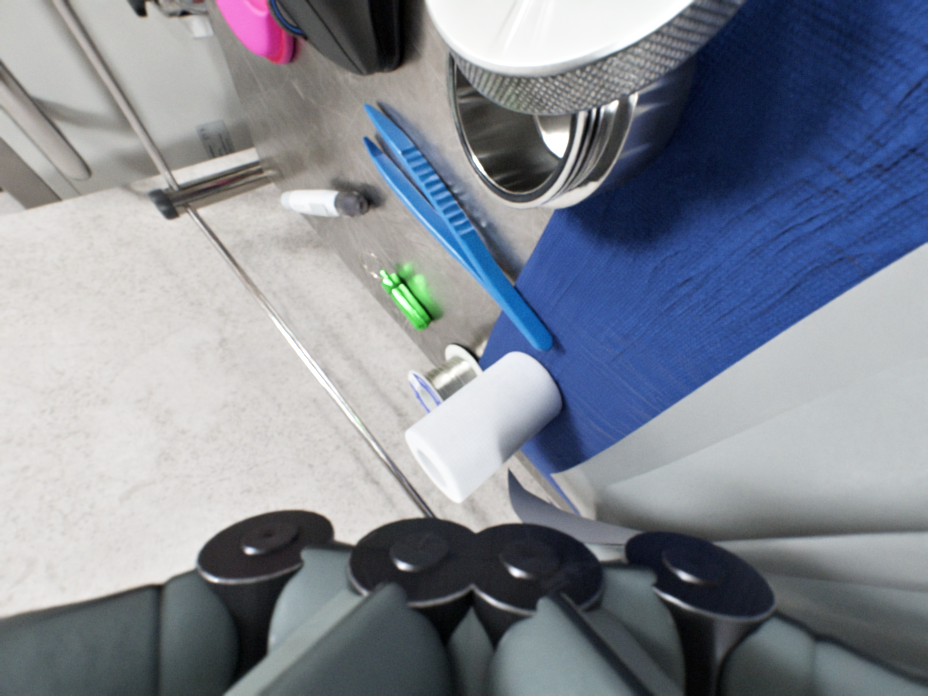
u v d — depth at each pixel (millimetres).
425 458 204
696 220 111
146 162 557
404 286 285
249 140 627
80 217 421
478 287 218
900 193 81
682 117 100
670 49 62
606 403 187
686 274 122
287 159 331
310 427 362
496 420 188
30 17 408
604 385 181
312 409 370
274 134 322
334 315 421
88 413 335
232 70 314
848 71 77
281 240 454
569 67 62
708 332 127
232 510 320
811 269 98
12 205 633
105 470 318
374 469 355
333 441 360
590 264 148
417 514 344
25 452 315
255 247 443
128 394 347
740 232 105
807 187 90
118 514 306
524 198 106
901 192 81
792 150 89
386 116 196
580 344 177
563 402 214
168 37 480
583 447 224
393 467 291
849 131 81
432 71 157
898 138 77
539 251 165
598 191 104
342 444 360
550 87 67
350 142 237
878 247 87
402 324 338
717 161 100
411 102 176
